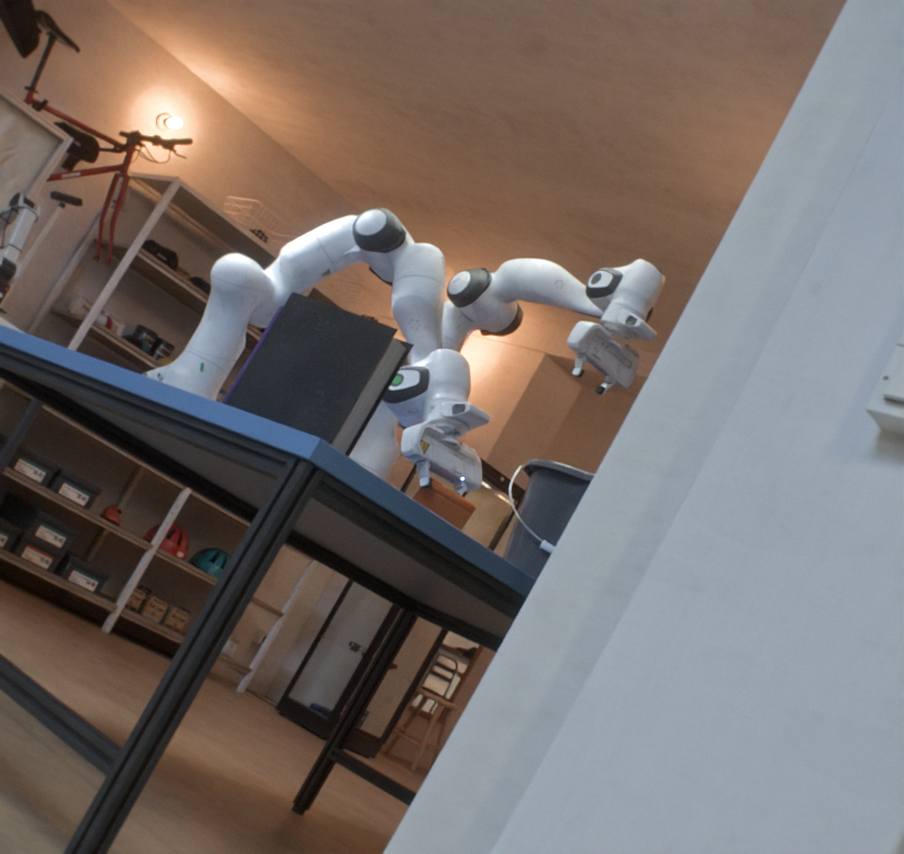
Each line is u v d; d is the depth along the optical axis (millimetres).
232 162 6749
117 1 6007
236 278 2956
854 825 1242
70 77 6049
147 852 2270
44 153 5456
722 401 1760
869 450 1426
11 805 2083
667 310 6502
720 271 1864
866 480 1412
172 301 6716
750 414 1538
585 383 7912
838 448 1450
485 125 5457
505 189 6028
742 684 1385
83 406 2954
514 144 5502
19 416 6301
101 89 6170
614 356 3078
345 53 5417
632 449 1809
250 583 1799
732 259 1862
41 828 2042
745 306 1811
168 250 6282
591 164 5326
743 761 1342
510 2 4384
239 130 6728
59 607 6350
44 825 2071
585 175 5457
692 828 1338
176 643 7218
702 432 1756
